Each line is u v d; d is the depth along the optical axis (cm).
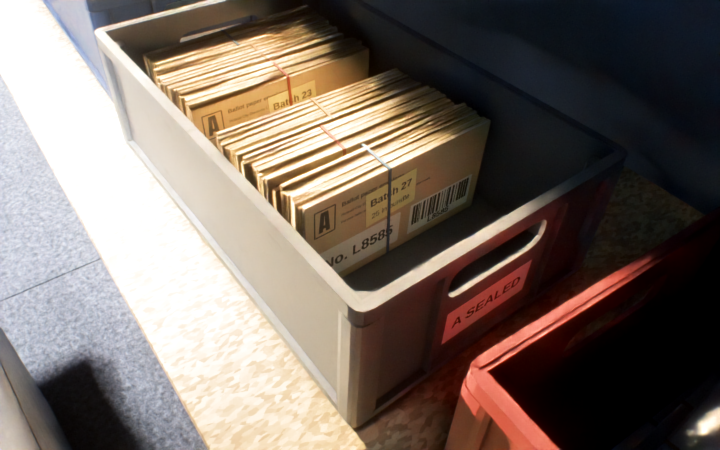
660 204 67.1
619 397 47.3
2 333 51.9
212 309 54.4
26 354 71.1
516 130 57.1
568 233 52.1
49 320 74.9
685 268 45.2
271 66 63.2
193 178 55.7
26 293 78.0
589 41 82.6
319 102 58.4
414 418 47.0
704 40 69.6
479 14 97.3
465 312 47.4
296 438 45.5
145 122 62.1
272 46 66.0
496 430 33.8
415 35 64.0
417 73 65.7
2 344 45.5
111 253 59.3
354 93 59.6
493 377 34.4
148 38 66.2
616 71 81.0
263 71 62.3
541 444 30.0
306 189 48.1
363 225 52.8
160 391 68.0
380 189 51.2
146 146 66.2
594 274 58.9
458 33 103.0
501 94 56.8
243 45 66.2
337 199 48.2
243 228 49.4
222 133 53.7
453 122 56.2
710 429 37.3
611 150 49.4
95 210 64.0
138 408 66.3
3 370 35.7
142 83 55.0
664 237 63.1
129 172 68.9
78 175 68.3
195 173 54.5
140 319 53.4
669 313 51.4
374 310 36.3
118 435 63.9
